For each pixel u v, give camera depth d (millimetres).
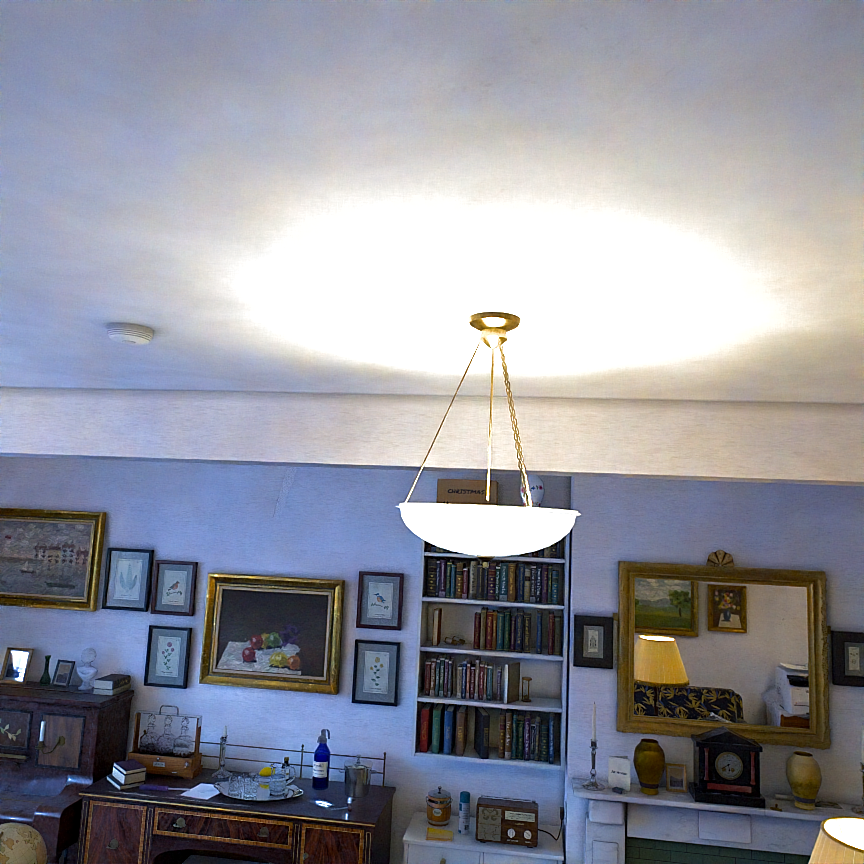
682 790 3562
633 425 2649
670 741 3667
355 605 4337
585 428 2672
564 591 3996
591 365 2156
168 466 4628
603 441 2656
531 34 734
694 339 1825
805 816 3349
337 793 3987
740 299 1508
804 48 736
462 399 2752
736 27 711
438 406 2761
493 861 3658
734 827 3494
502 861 3652
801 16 692
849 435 2540
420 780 4146
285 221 1221
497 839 3704
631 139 919
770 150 930
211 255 1395
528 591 4013
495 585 4032
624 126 891
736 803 3415
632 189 1052
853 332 1703
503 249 1298
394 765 4178
